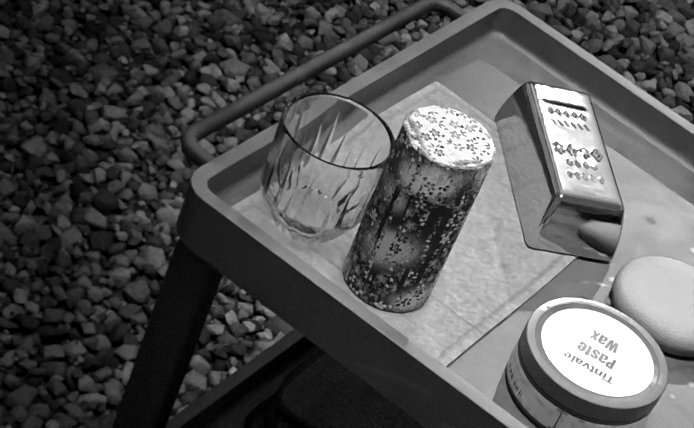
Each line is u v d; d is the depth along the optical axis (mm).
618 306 1510
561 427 1380
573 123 1596
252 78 2998
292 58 3071
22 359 2406
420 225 1364
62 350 2429
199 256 1420
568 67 1733
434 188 1342
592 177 1548
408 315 1423
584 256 1550
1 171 2631
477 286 1477
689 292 1538
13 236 2555
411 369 1358
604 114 1722
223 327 2572
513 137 1605
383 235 1379
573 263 1546
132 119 2815
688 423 1454
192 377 2479
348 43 1616
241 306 2615
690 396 1478
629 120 1723
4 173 2632
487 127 1636
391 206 1365
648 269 1541
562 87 1729
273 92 1531
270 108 2973
